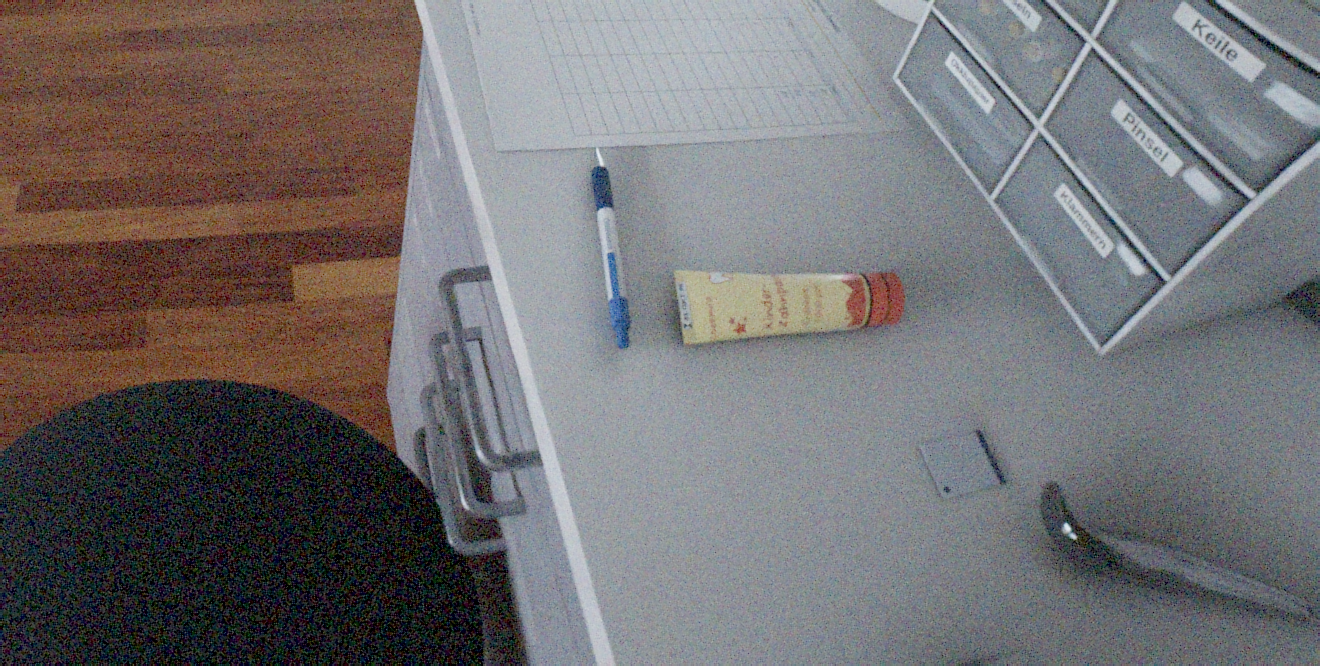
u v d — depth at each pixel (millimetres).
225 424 592
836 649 296
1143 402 379
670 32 626
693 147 536
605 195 490
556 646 429
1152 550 302
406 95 1721
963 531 332
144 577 479
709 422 387
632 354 418
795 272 459
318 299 1340
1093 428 369
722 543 338
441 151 705
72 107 1645
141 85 1705
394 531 539
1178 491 341
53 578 476
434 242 752
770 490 357
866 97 577
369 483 569
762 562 329
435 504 584
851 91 582
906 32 641
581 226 484
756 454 372
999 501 342
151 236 1417
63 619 455
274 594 481
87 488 533
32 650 440
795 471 364
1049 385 391
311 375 1233
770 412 390
